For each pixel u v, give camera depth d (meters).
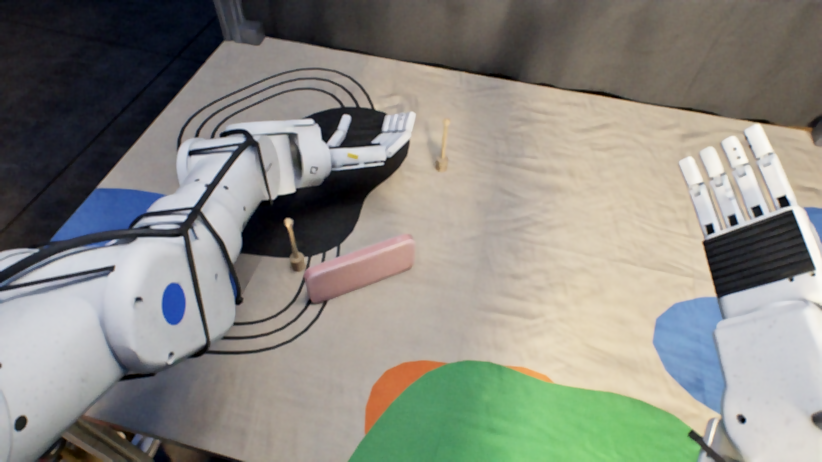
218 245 0.469
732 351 0.378
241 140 0.592
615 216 0.849
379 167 0.903
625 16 0.926
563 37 0.977
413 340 0.703
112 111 2.063
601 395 0.664
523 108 1.012
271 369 0.672
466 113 0.998
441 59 1.084
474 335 0.710
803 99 0.954
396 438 0.624
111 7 2.524
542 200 0.866
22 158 1.891
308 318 0.719
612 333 0.718
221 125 0.957
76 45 2.325
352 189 0.869
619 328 0.724
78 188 1.811
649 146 0.955
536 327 0.721
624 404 0.658
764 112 0.997
